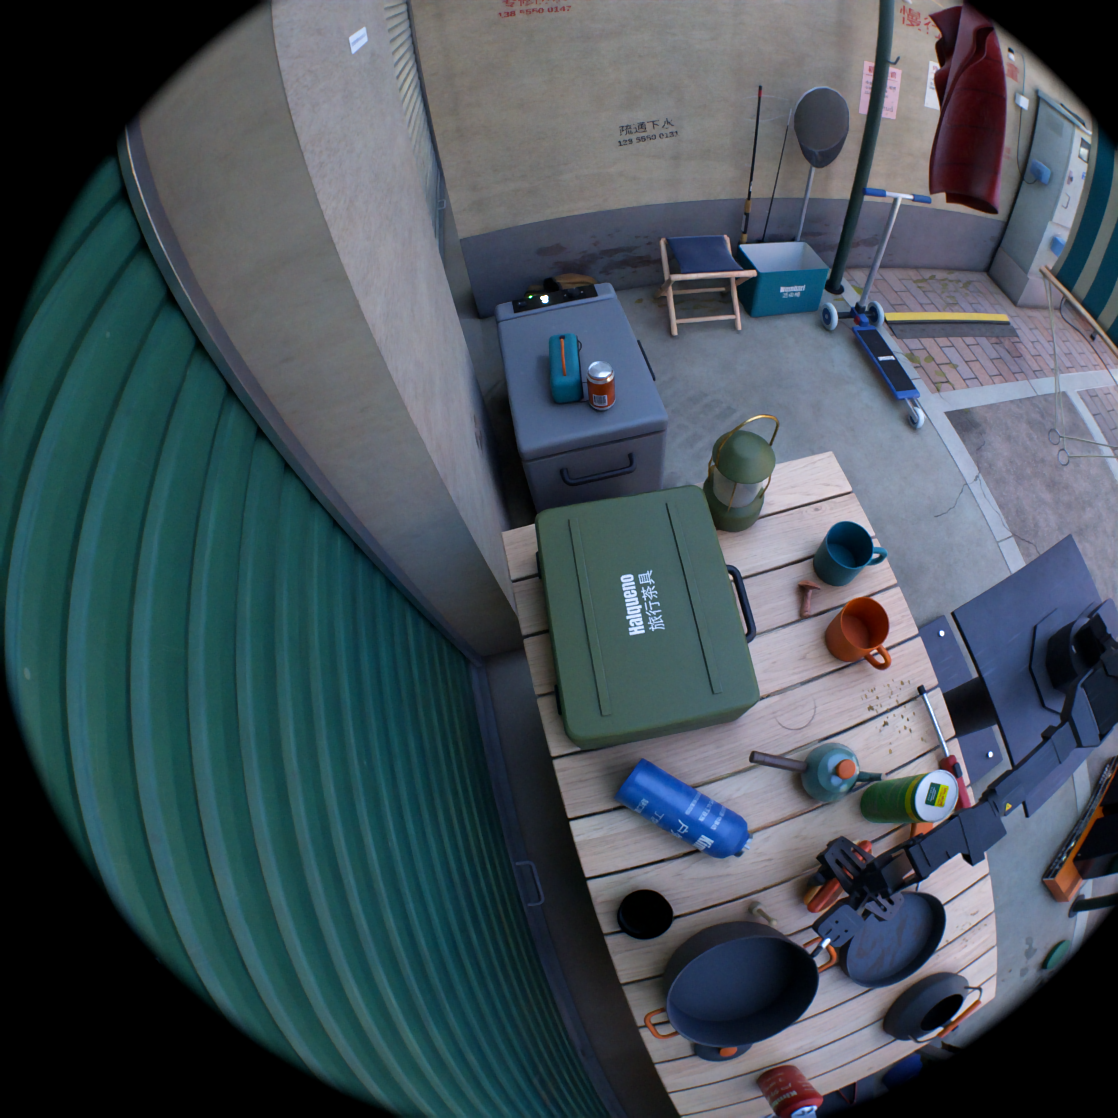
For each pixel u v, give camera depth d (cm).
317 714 54.3
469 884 82.0
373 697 71.5
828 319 204.1
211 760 31.1
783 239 212.2
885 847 61.2
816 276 196.5
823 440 181.1
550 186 170.2
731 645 65.9
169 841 21.0
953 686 135.9
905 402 182.1
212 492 42.5
